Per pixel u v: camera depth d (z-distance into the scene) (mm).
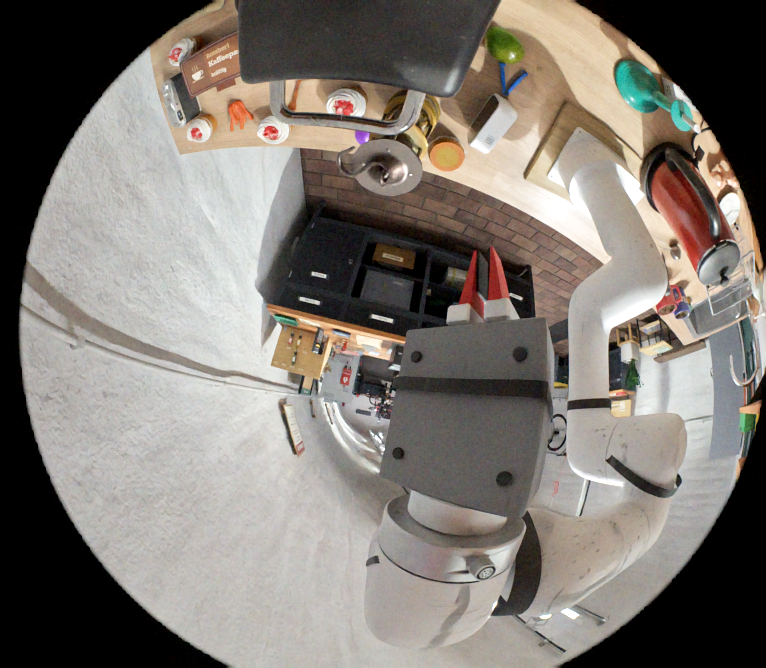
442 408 102
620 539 58
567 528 90
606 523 79
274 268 1485
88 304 172
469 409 93
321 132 326
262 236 1175
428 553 64
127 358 277
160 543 165
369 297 1516
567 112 176
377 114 285
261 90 216
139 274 347
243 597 251
